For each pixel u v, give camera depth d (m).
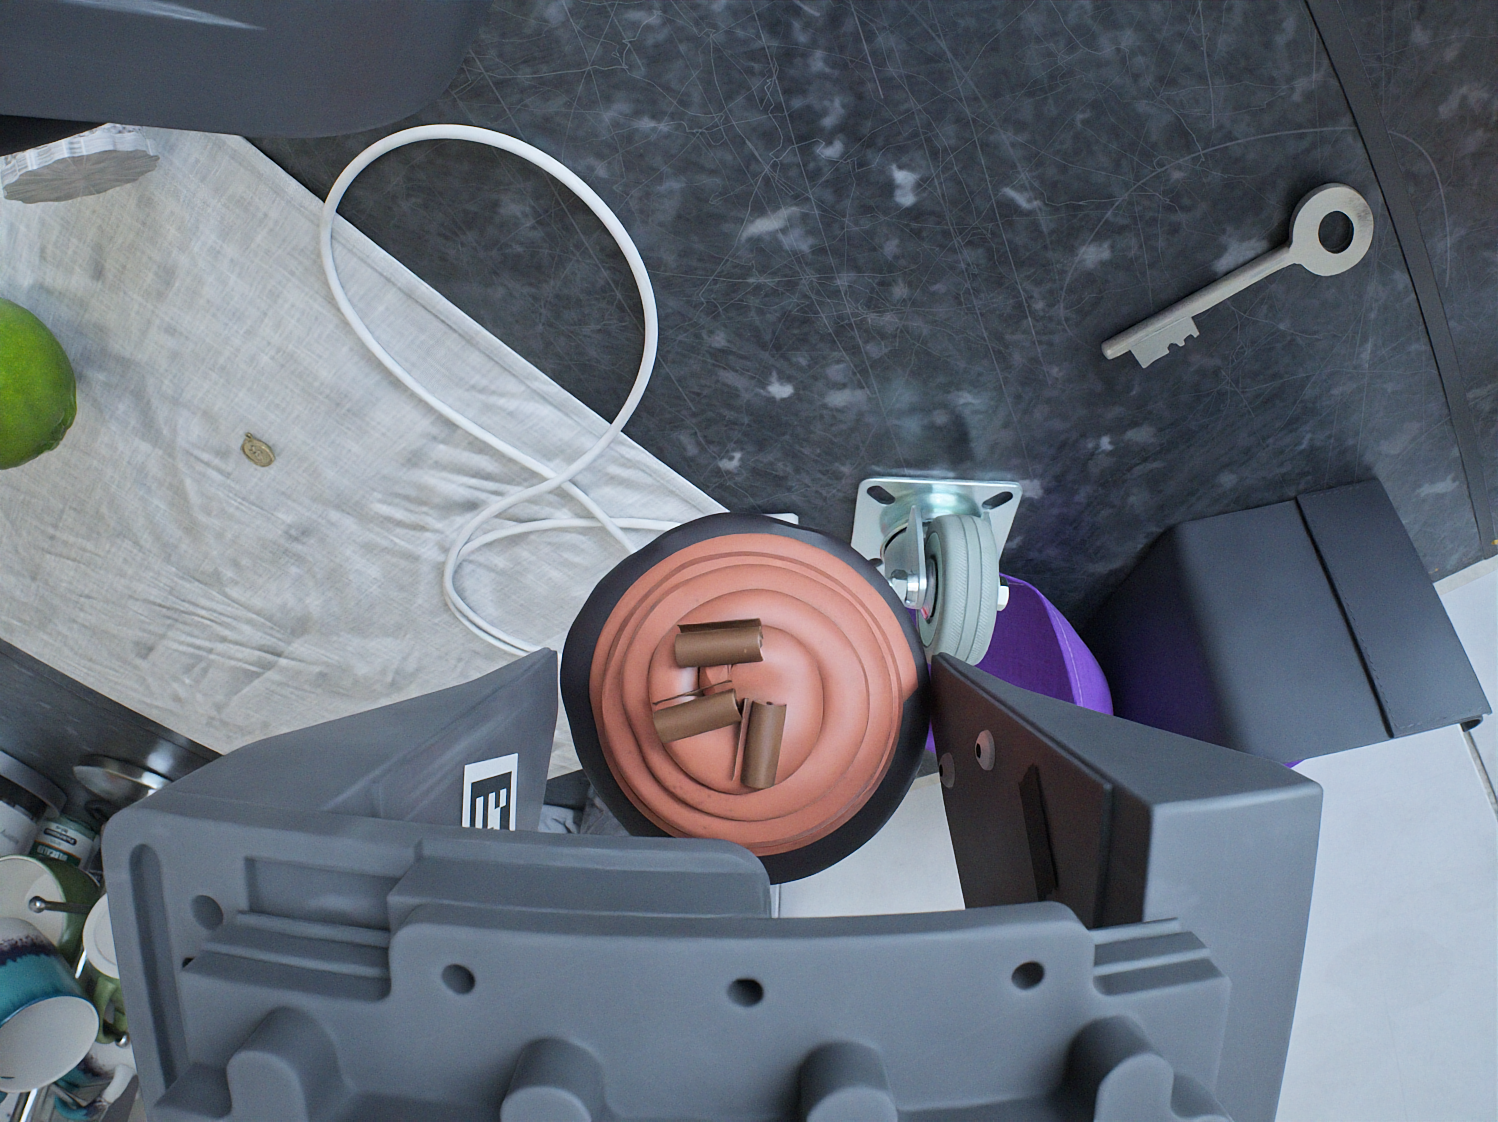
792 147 0.217
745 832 0.123
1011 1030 0.052
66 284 0.243
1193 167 0.217
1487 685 0.316
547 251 0.240
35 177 0.169
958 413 0.282
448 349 0.263
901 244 0.237
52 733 0.575
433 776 0.087
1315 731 0.246
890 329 0.258
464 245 0.238
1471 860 0.280
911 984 0.052
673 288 0.249
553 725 0.138
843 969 0.052
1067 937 0.053
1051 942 0.053
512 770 0.113
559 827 0.540
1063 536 0.327
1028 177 0.221
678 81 0.204
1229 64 0.196
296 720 0.480
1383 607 0.265
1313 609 0.276
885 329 0.258
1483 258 0.231
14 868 0.547
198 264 0.239
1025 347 0.262
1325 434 0.286
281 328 0.257
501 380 0.273
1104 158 0.216
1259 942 0.072
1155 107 0.205
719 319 0.257
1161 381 0.270
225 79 0.061
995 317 0.254
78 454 0.306
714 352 0.266
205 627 0.404
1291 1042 0.283
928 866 0.457
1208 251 0.235
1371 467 0.299
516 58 0.199
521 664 0.127
